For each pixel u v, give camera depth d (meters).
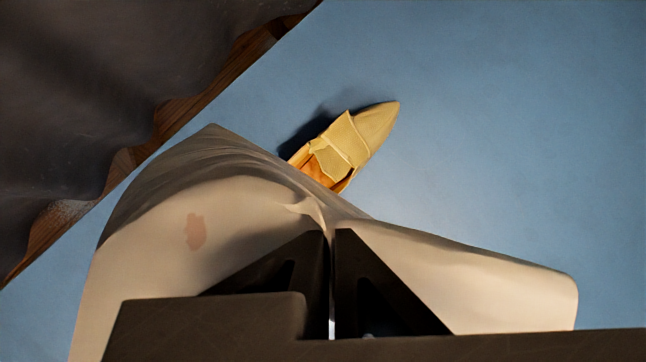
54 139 0.462
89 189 0.567
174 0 0.417
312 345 0.076
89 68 0.426
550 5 0.663
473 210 0.633
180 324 0.081
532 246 0.634
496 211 0.635
